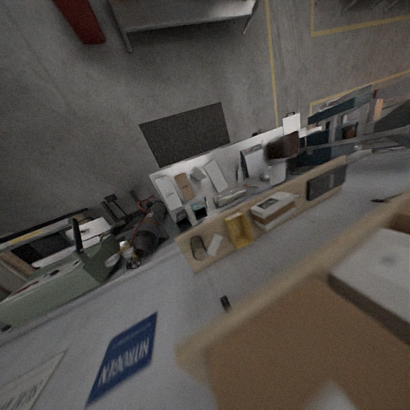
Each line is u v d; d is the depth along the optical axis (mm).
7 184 1212
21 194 1265
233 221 555
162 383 314
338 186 779
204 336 184
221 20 1263
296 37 1719
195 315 432
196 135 1648
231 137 1828
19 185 1241
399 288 191
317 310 187
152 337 413
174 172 880
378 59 2340
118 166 1470
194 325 405
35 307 553
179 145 1614
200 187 980
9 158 1167
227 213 550
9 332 623
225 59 1514
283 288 207
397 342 142
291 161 1339
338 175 702
